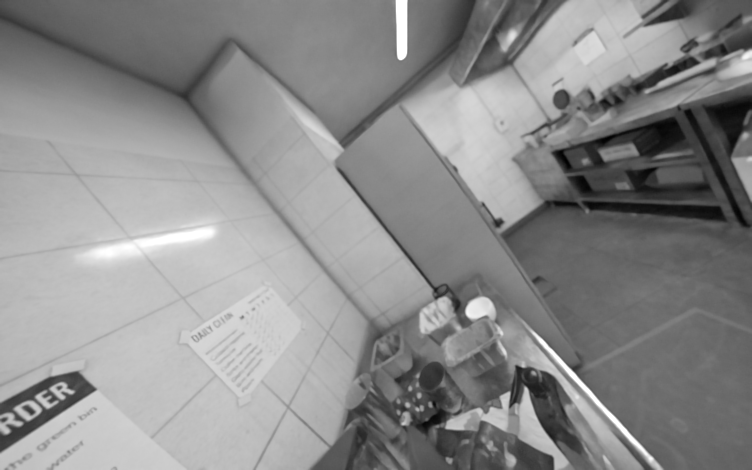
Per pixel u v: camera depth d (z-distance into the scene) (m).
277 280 0.747
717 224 1.130
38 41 0.513
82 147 0.460
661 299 1.043
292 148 0.959
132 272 0.406
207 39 0.825
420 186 0.958
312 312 0.793
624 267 1.329
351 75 1.697
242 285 0.612
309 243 1.051
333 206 0.998
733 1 0.936
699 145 0.978
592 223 1.877
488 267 1.005
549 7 1.636
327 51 1.315
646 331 0.982
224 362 0.445
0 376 0.228
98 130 0.516
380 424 0.528
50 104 0.452
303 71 1.328
